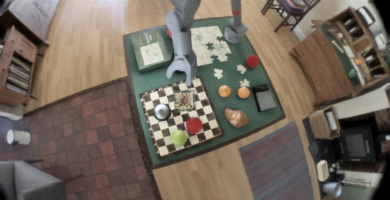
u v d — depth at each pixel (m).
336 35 0.992
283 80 1.603
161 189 1.145
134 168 1.179
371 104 0.785
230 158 1.281
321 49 1.236
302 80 1.646
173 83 0.672
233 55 0.769
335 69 1.124
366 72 0.865
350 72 0.801
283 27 1.936
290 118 1.458
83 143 1.187
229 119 0.631
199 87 0.677
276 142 1.355
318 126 1.310
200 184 1.188
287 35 1.885
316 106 1.550
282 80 1.602
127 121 1.302
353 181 0.921
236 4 0.465
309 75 1.532
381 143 0.778
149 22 1.683
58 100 1.276
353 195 0.934
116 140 1.238
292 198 1.168
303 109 1.513
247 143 1.336
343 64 0.860
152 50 0.684
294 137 1.388
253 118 0.670
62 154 1.117
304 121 1.460
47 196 0.584
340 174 1.147
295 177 1.246
